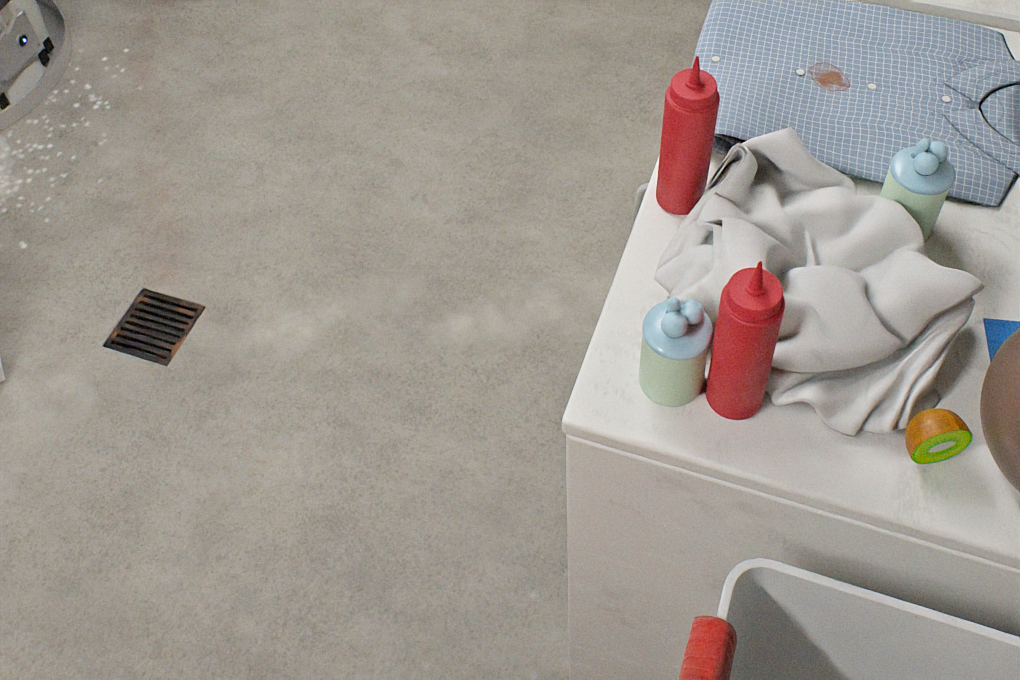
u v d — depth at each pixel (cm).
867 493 96.9
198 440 204.2
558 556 187.5
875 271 106.4
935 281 99.8
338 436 203.8
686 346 96.7
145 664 177.9
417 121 257.0
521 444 201.5
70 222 240.1
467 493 195.5
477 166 247.0
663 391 101.3
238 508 195.1
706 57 132.5
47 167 251.1
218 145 253.9
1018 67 131.0
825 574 107.0
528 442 201.7
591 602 133.3
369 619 181.5
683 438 101.0
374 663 176.9
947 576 99.2
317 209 240.2
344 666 176.7
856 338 100.0
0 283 229.7
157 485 198.5
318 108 260.9
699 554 113.3
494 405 207.0
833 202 109.6
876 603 95.4
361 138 253.9
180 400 209.9
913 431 96.2
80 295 227.0
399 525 192.0
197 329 220.5
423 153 250.2
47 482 199.6
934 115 125.4
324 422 205.8
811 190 114.0
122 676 176.8
